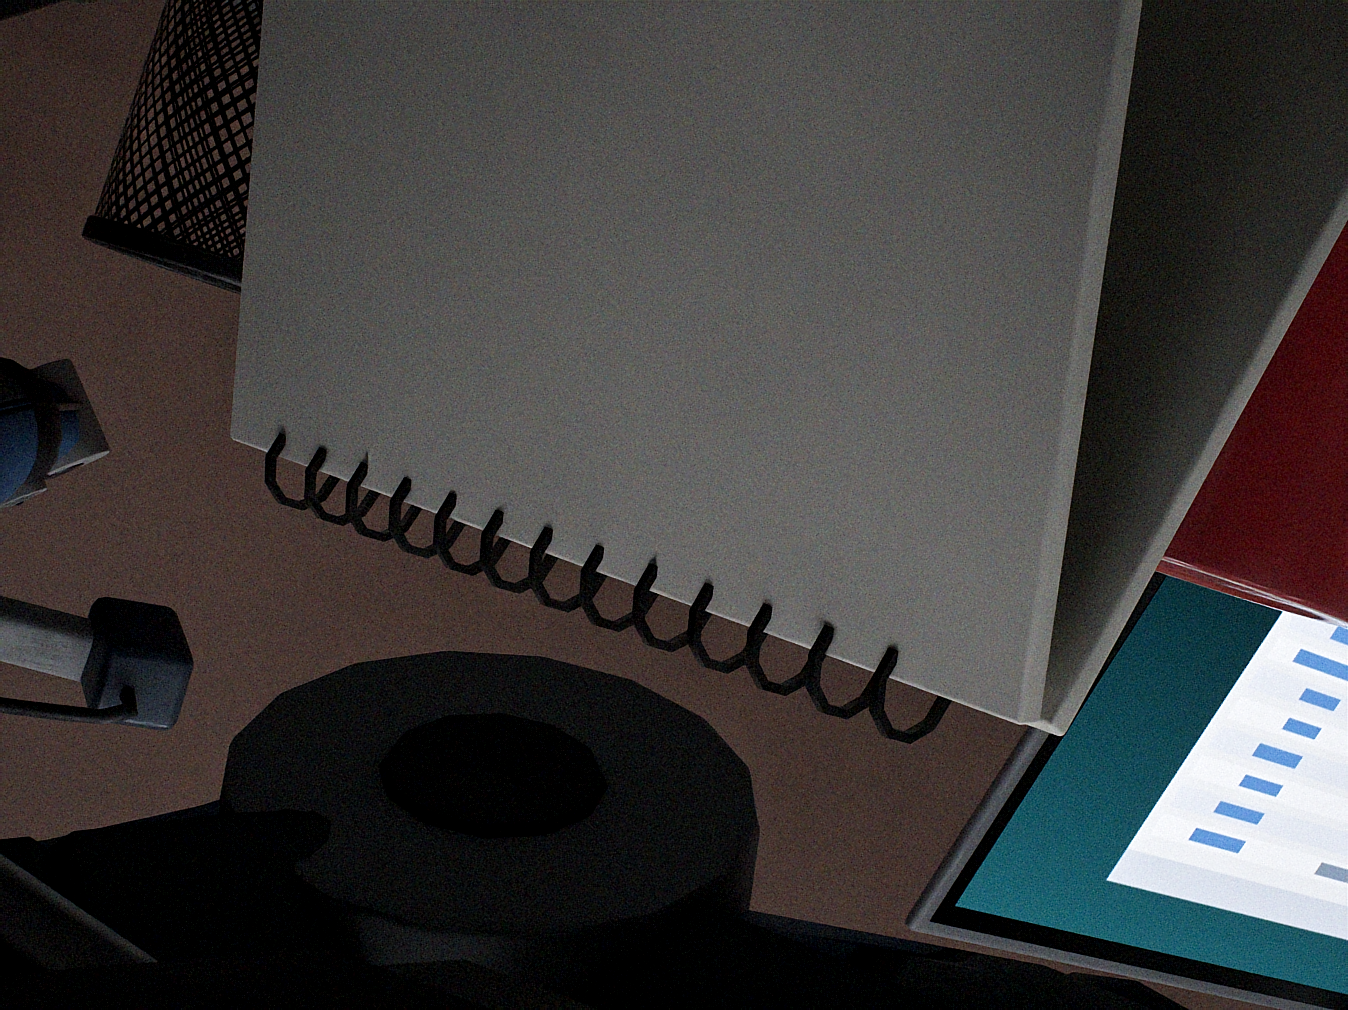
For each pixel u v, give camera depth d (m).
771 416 0.260
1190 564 0.570
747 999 0.112
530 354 0.287
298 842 0.116
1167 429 0.250
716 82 0.263
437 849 0.117
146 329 0.944
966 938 0.907
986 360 0.239
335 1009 0.051
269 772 0.121
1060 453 0.233
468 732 0.125
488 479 0.293
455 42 0.293
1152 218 0.265
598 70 0.276
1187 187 0.265
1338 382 0.571
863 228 0.249
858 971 0.113
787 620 0.259
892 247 0.246
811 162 0.254
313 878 0.114
